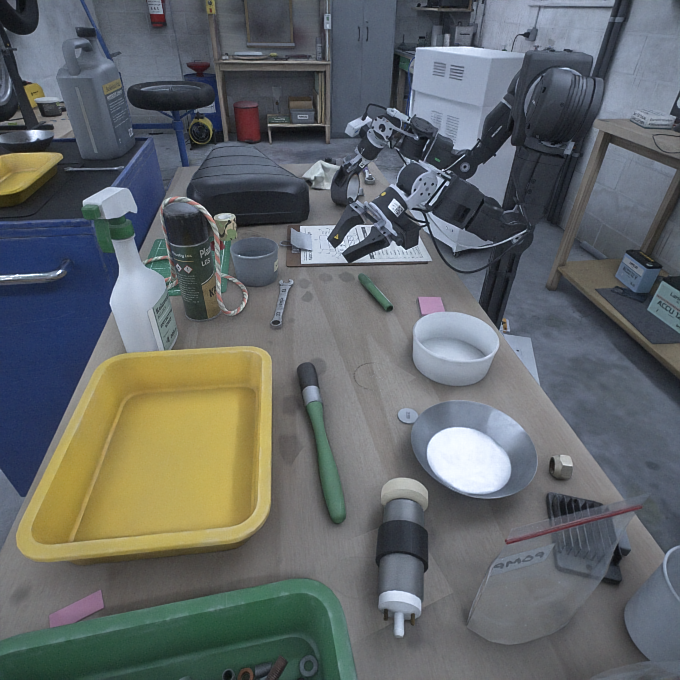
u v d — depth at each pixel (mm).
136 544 412
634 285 2254
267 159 1361
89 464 532
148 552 445
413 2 5042
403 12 5084
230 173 1201
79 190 1016
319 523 496
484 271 2750
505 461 555
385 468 556
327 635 374
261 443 509
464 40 4211
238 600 379
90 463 534
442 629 414
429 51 2523
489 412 590
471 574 454
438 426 590
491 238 844
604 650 403
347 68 4968
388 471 553
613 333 2248
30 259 890
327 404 643
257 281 894
